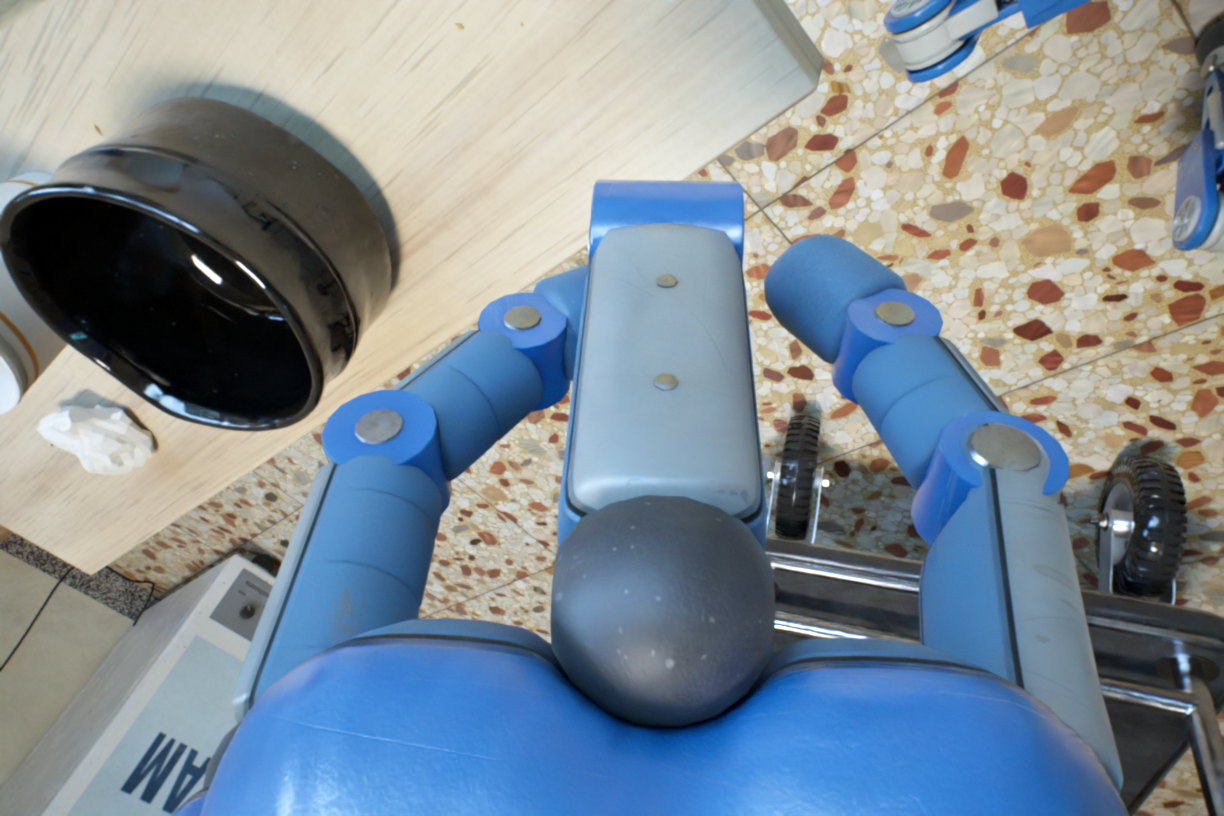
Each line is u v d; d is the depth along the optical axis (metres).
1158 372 1.174
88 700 2.178
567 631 0.066
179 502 0.598
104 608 2.498
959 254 1.124
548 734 0.061
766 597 0.066
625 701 0.065
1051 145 1.002
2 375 0.403
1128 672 1.170
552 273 1.323
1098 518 1.247
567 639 0.066
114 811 1.773
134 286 0.381
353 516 0.120
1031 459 0.125
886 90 1.004
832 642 0.070
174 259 0.395
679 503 0.068
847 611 1.246
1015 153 1.018
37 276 0.339
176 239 0.392
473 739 0.060
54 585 2.442
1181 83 0.931
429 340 0.417
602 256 0.093
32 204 0.302
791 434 1.292
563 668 0.070
